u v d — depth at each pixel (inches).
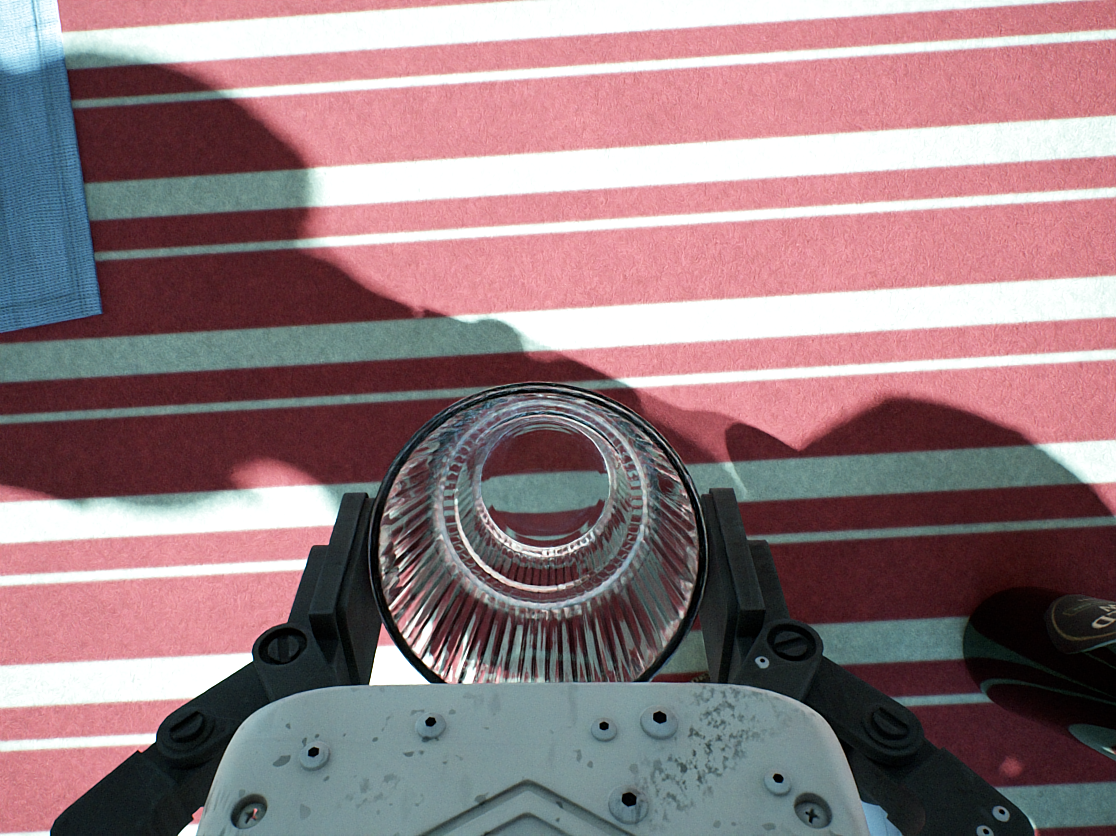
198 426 16.93
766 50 17.11
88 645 16.70
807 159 16.94
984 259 16.71
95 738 16.58
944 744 16.13
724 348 16.74
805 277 16.79
